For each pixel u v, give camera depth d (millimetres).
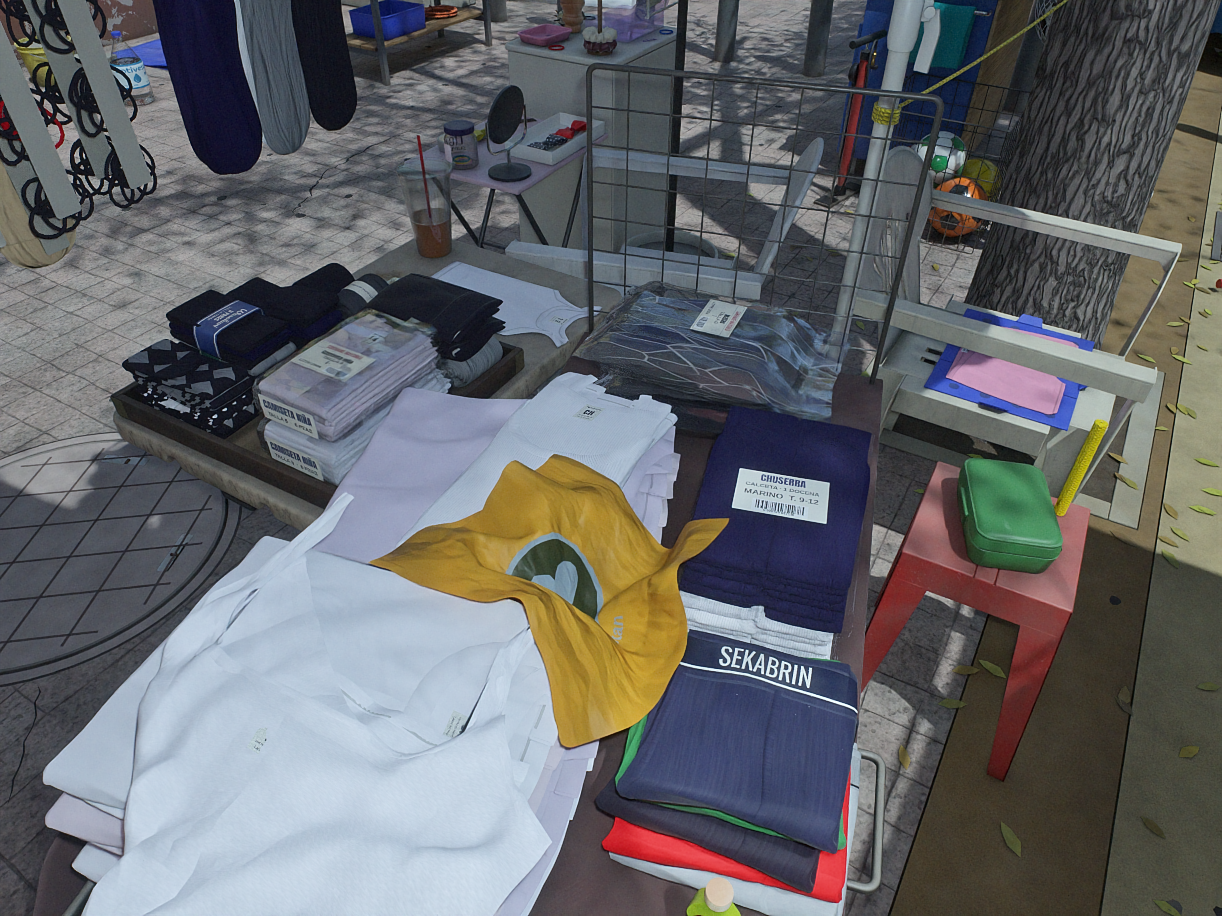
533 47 2413
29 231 1037
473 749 581
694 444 1132
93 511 2106
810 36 4758
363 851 520
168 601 1901
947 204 2034
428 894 506
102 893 501
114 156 1038
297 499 1174
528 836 543
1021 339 1559
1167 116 1914
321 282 1424
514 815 552
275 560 710
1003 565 1391
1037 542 1349
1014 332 1576
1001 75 3746
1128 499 2180
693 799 627
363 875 512
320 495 1140
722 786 629
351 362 1180
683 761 641
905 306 1641
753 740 654
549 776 679
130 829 538
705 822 661
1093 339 2242
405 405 1061
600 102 2395
